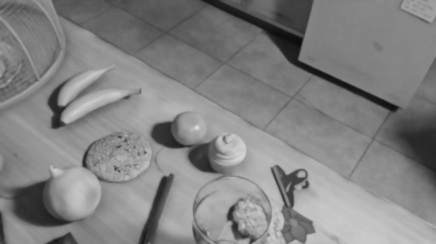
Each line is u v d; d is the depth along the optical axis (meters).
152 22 2.179
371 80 1.739
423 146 1.674
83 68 0.768
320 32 1.751
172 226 0.553
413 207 1.468
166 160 0.629
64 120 0.648
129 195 0.583
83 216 0.525
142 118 0.688
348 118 1.761
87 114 0.687
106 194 0.582
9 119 0.669
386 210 0.591
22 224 0.543
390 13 1.512
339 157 1.608
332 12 1.658
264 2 2.028
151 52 2.001
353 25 1.635
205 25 2.190
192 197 0.586
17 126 0.660
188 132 0.614
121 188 0.590
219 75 1.912
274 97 1.827
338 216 0.579
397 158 1.622
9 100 0.680
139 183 0.597
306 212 0.580
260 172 0.624
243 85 1.872
